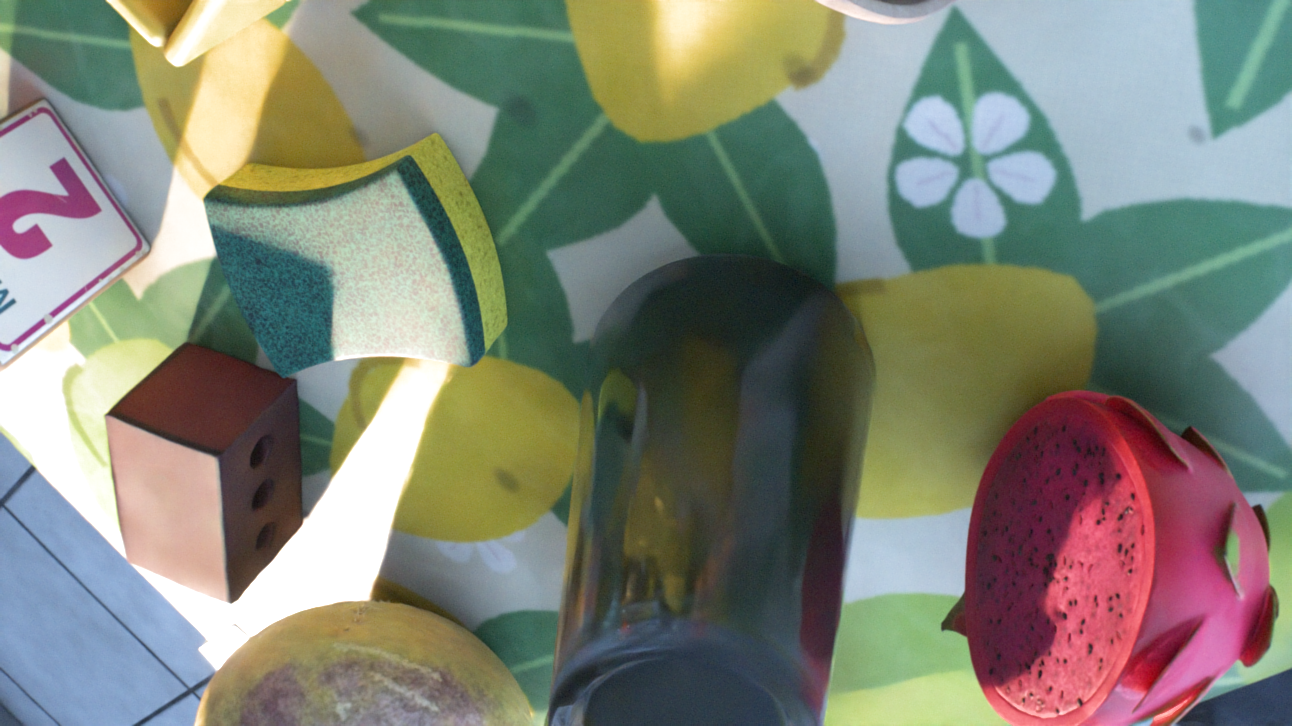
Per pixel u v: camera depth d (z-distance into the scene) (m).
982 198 0.378
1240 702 0.802
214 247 0.493
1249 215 0.352
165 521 0.503
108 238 0.487
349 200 0.423
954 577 0.451
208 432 0.483
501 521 0.513
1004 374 0.404
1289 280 0.357
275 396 0.501
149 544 0.515
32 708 2.296
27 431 0.594
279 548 0.541
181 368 0.509
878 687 0.489
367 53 0.426
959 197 0.380
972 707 0.478
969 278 0.392
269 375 0.511
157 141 0.476
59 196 0.475
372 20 0.419
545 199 0.430
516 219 0.438
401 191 0.414
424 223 0.417
